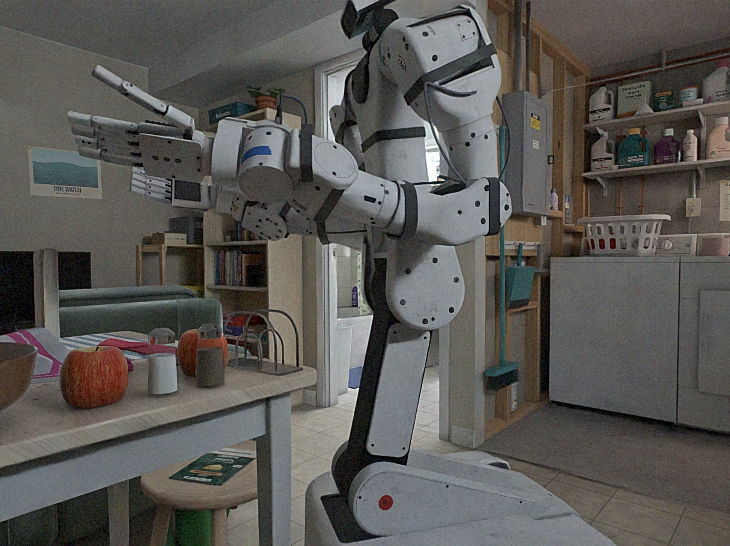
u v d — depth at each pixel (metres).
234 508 1.848
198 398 0.642
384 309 1.047
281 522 0.795
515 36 2.596
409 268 0.961
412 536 0.976
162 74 3.485
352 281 5.278
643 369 2.778
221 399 0.663
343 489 1.025
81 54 3.286
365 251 1.127
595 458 2.301
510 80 2.644
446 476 1.044
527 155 2.539
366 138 1.054
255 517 1.790
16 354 0.611
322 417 2.914
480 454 1.382
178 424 0.672
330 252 3.088
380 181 0.782
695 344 2.619
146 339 1.119
